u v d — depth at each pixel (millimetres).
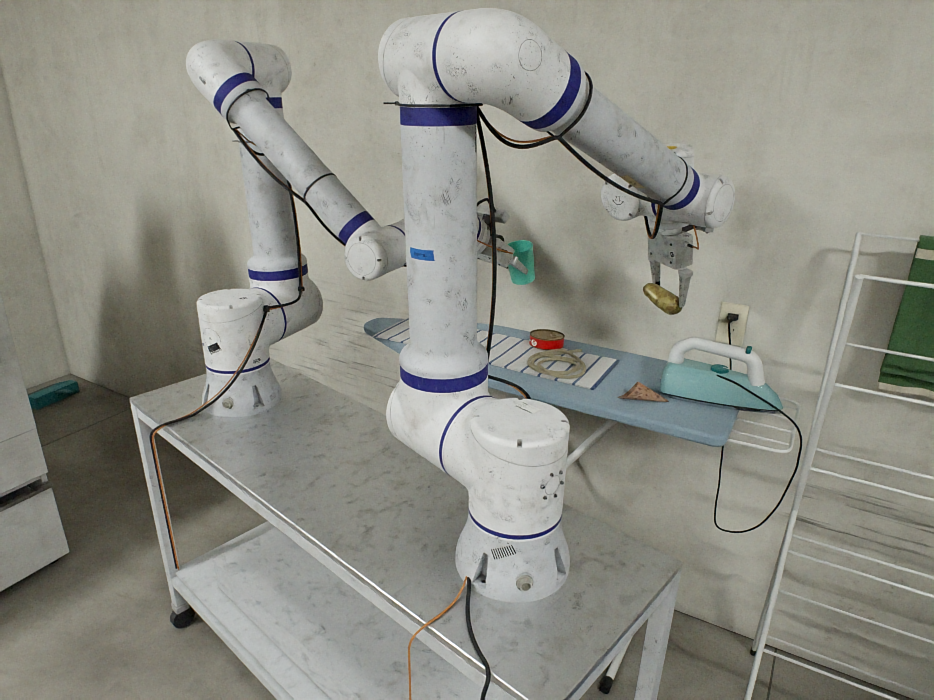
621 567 1106
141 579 2155
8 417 1953
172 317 2983
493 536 1015
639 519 2031
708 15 1493
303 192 1390
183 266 2818
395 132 2038
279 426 1548
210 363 1569
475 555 1045
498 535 1009
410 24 905
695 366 1534
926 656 1702
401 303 2248
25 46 2914
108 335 3333
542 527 1007
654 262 1536
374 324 1992
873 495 1644
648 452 1940
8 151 3176
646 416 1454
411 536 1175
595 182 1760
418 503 1270
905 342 1407
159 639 1920
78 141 2930
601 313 1875
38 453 2058
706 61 1526
